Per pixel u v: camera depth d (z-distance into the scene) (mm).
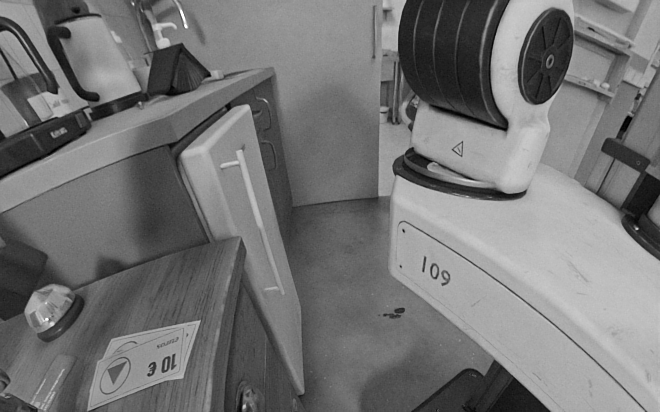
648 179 191
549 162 1678
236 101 494
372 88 1097
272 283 690
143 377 218
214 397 224
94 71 294
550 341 159
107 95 346
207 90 350
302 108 1115
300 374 961
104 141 202
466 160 188
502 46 92
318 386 1064
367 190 1699
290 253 1428
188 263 295
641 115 158
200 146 284
